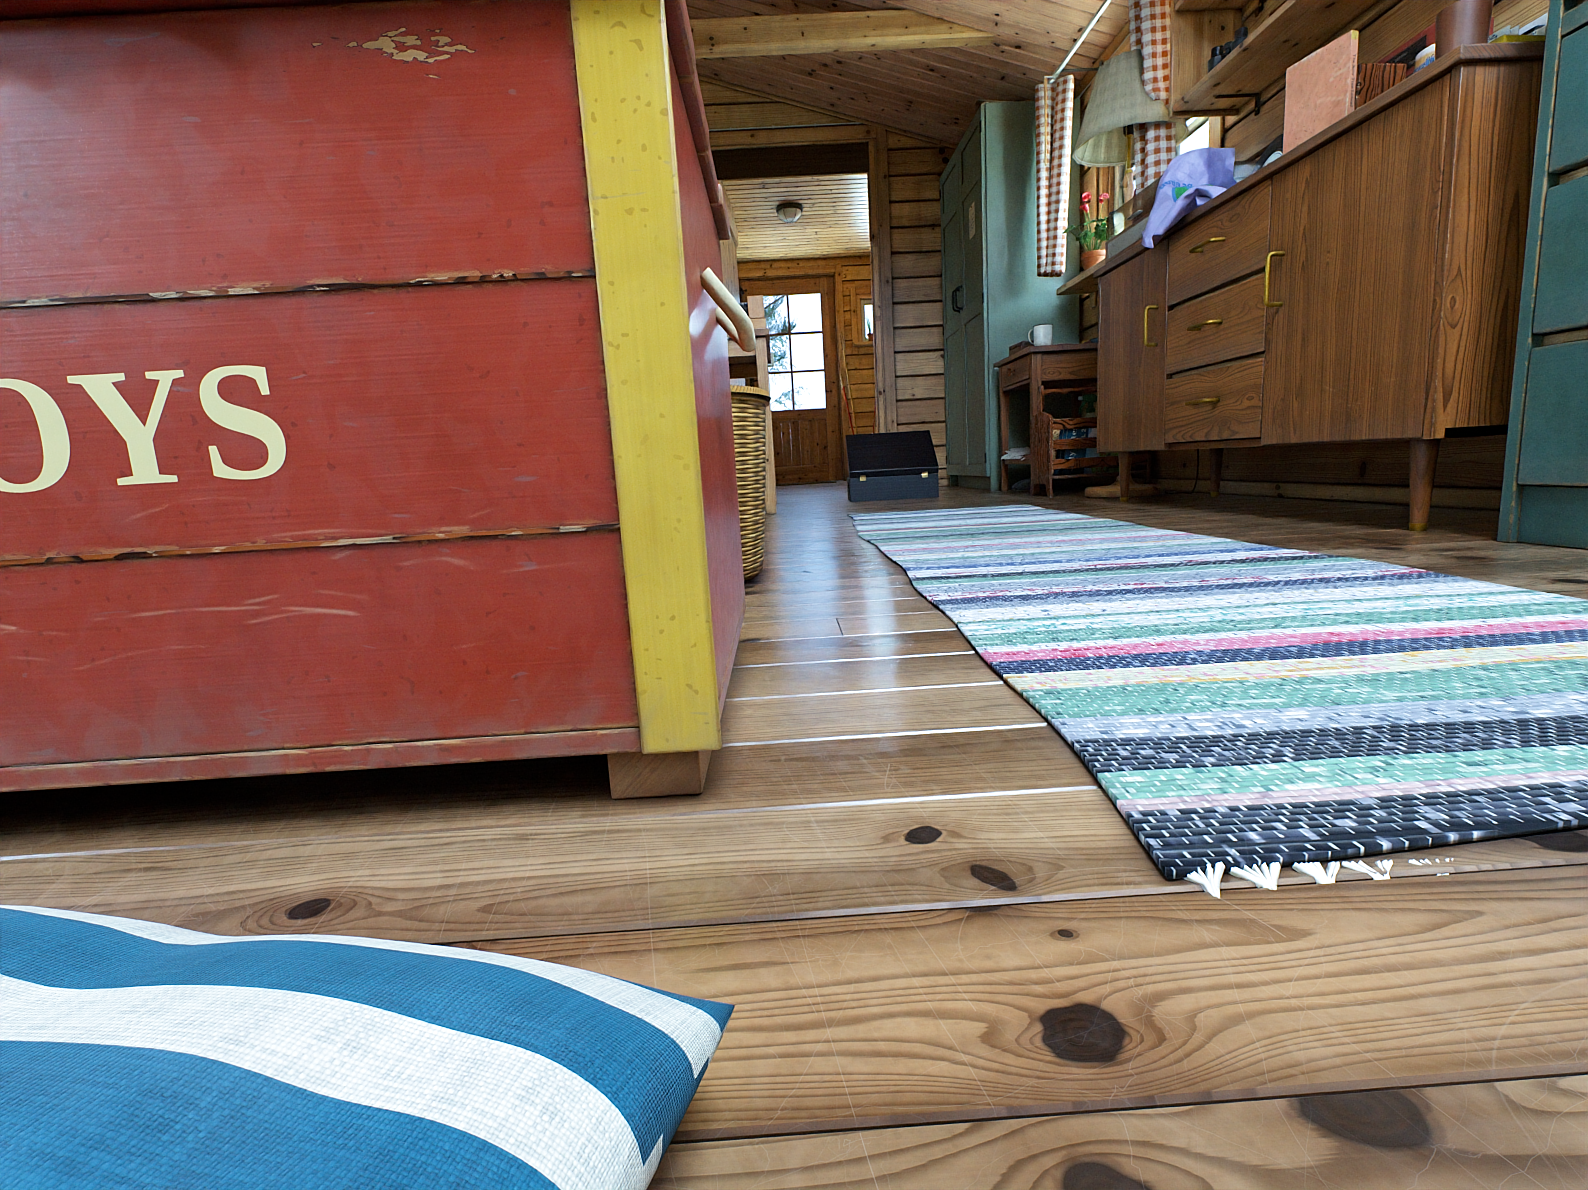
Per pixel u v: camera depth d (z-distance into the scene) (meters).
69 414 0.351
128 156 0.334
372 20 0.328
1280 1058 0.210
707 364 0.482
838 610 0.888
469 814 0.395
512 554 0.368
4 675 0.371
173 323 0.346
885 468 3.295
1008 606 0.829
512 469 0.361
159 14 0.325
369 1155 0.115
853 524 2.055
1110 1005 0.233
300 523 0.363
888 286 4.301
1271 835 0.318
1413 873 0.295
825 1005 0.241
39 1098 0.116
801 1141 0.192
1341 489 1.939
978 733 0.469
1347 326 1.354
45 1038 0.131
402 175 0.338
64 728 0.376
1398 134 1.220
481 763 0.466
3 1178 0.103
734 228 4.985
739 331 0.495
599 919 0.294
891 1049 0.221
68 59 0.327
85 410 0.351
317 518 0.363
